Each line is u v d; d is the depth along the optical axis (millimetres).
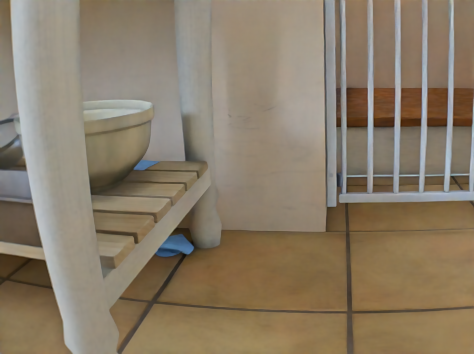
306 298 808
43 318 697
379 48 2206
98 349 473
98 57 1064
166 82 1063
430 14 2155
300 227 1106
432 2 2143
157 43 1047
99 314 478
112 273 527
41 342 629
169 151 1094
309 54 1027
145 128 775
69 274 451
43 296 768
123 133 720
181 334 693
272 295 820
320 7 1006
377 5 2167
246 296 816
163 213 699
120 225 619
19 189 623
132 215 657
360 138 1502
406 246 1002
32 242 530
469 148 1481
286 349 661
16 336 632
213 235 1007
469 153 1485
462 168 1496
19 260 901
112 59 1062
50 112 418
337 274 893
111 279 523
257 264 941
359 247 1008
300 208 1097
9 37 1071
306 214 1099
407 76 2221
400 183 1436
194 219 1004
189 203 845
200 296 813
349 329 712
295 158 1075
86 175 465
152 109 792
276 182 1089
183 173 869
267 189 1094
